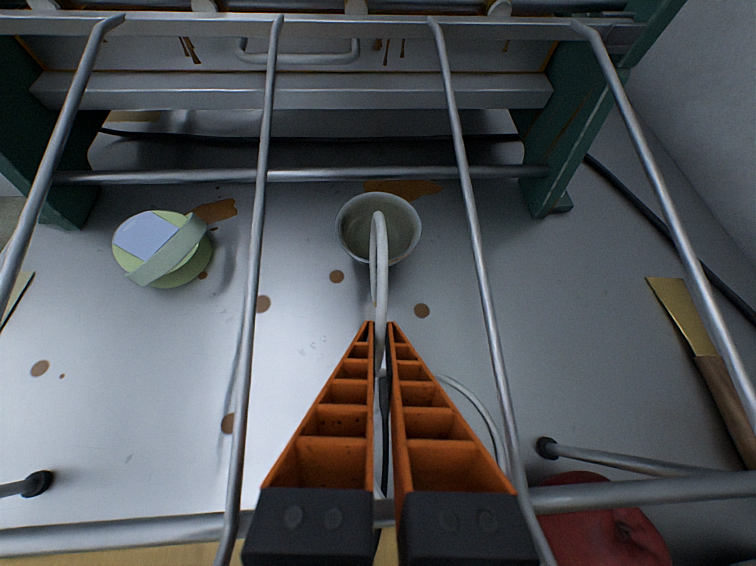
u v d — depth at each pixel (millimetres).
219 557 85
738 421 223
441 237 309
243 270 283
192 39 246
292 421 224
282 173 277
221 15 182
